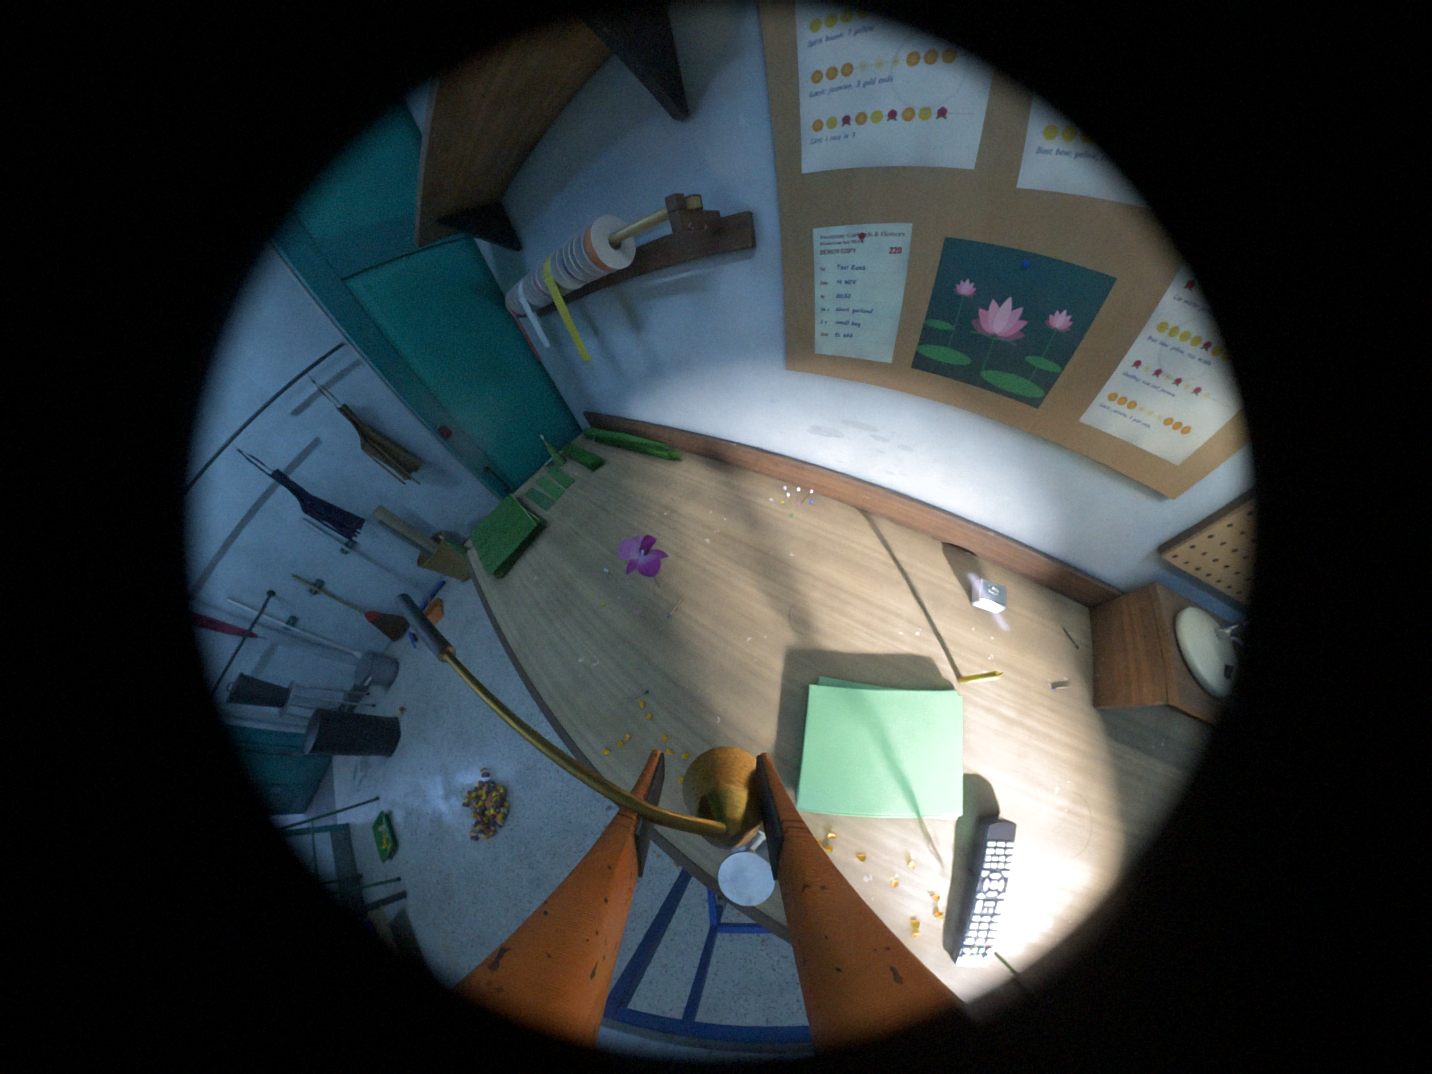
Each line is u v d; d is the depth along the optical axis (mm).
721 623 413
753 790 59
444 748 946
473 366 582
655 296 379
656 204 241
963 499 342
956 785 193
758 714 321
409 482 1333
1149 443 107
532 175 234
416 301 370
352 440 917
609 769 296
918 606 360
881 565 417
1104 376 116
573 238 254
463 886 487
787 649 369
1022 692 237
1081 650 230
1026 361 165
